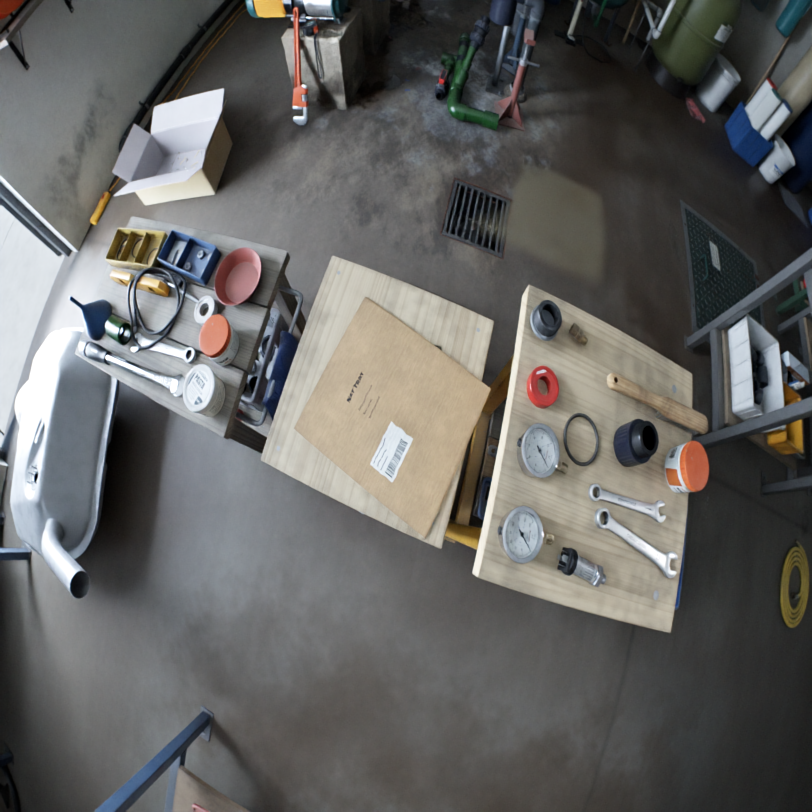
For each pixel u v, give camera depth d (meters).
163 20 1.353
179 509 1.128
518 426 0.510
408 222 1.351
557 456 0.471
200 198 1.410
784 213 1.498
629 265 1.325
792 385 0.868
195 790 0.741
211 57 1.683
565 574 0.448
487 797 0.922
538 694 0.996
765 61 1.250
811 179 1.355
